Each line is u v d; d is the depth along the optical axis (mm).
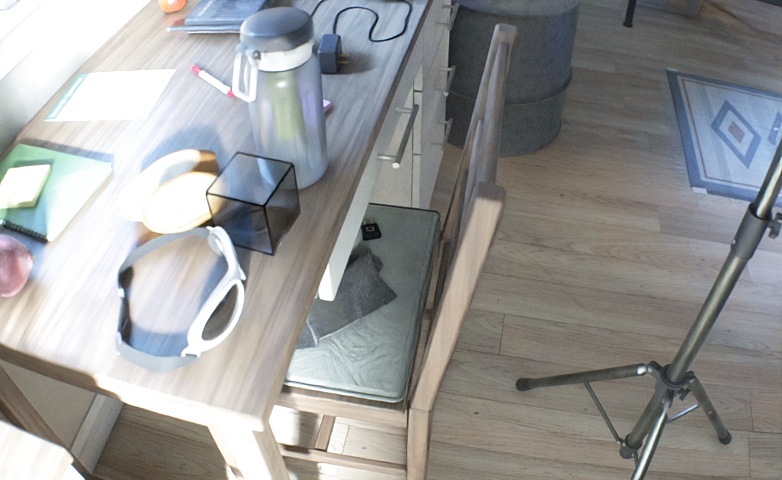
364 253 1124
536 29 1741
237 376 628
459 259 708
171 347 650
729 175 2012
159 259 737
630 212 1887
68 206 785
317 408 1011
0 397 860
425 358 861
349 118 928
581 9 2849
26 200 778
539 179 1987
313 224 777
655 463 1325
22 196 784
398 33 1110
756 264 1738
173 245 753
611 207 1901
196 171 794
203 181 770
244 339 660
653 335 1573
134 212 764
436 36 1421
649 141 2137
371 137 901
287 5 1199
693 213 1888
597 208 1897
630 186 1970
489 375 1500
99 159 871
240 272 674
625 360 1523
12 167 847
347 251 880
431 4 1244
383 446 1372
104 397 1334
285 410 1431
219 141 894
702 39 2712
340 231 803
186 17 1181
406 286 1073
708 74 2485
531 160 2051
